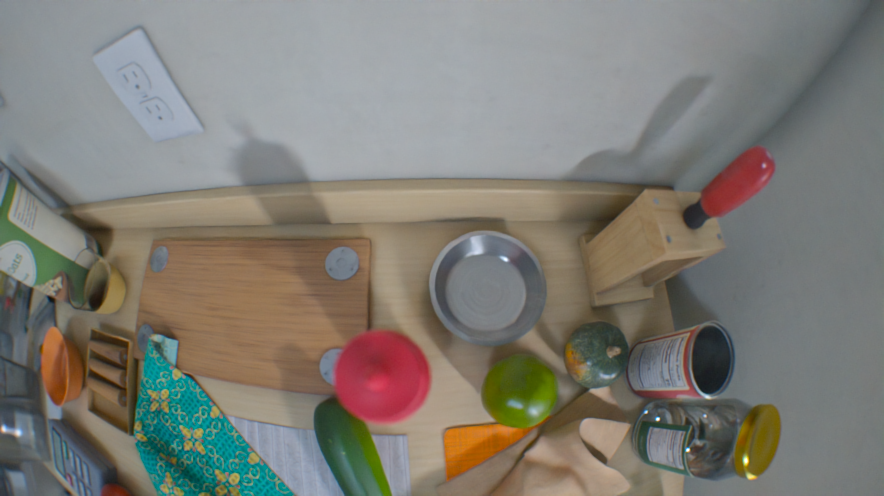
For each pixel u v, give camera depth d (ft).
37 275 0.484
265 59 0.533
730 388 0.849
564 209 1.145
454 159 0.927
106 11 0.254
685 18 0.440
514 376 0.769
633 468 0.810
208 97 0.584
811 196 0.547
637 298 1.067
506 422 0.749
